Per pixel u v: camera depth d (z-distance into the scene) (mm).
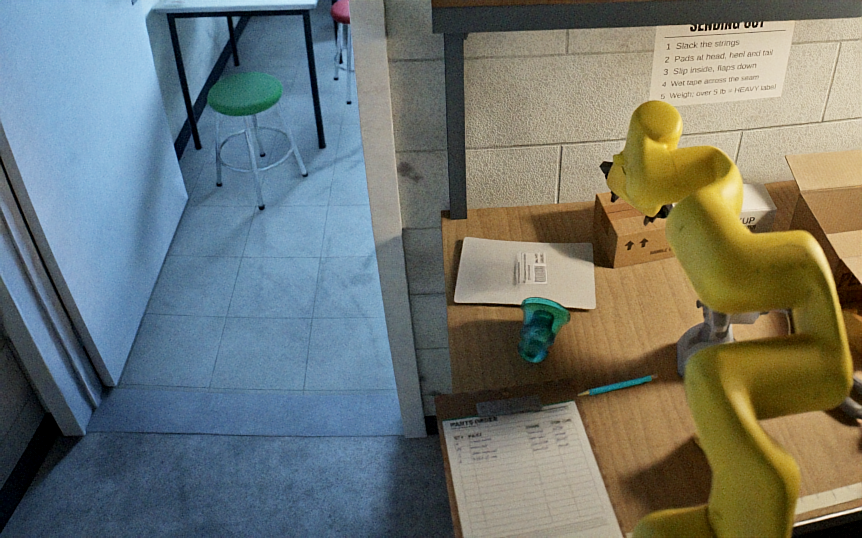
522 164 1421
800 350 605
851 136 1532
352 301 2241
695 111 1431
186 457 1604
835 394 583
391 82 1304
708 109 1434
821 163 1374
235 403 1793
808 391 581
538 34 1307
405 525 1501
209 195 2696
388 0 1238
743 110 1449
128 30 2176
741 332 1134
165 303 2123
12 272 1411
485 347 1103
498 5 972
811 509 810
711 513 570
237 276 2292
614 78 1369
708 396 569
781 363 592
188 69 3113
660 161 918
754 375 583
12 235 1418
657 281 1258
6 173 1541
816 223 1231
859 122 1519
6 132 1395
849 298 1179
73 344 1640
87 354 1827
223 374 1887
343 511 1520
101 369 1734
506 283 1225
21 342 1447
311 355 2004
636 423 964
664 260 1312
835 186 1321
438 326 1587
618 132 1423
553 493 845
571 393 1015
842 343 605
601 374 1055
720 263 659
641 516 814
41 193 1526
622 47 1344
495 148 1396
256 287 2254
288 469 1616
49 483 1496
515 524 799
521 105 1364
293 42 4030
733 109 1444
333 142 3119
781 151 1514
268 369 1931
